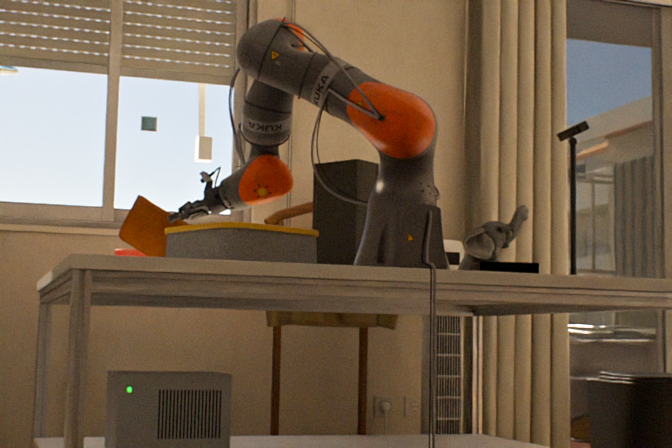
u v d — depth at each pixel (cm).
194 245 271.0
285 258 270.8
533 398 432.0
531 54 441.7
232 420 408.0
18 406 385.5
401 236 252.2
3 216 394.3
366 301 373.1
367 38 440.6
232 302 364.7
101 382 395.0
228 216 422.0
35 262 392.3
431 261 253.0
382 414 425.2
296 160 426.1
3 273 388.6
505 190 433.8
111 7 413.7
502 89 438.7
